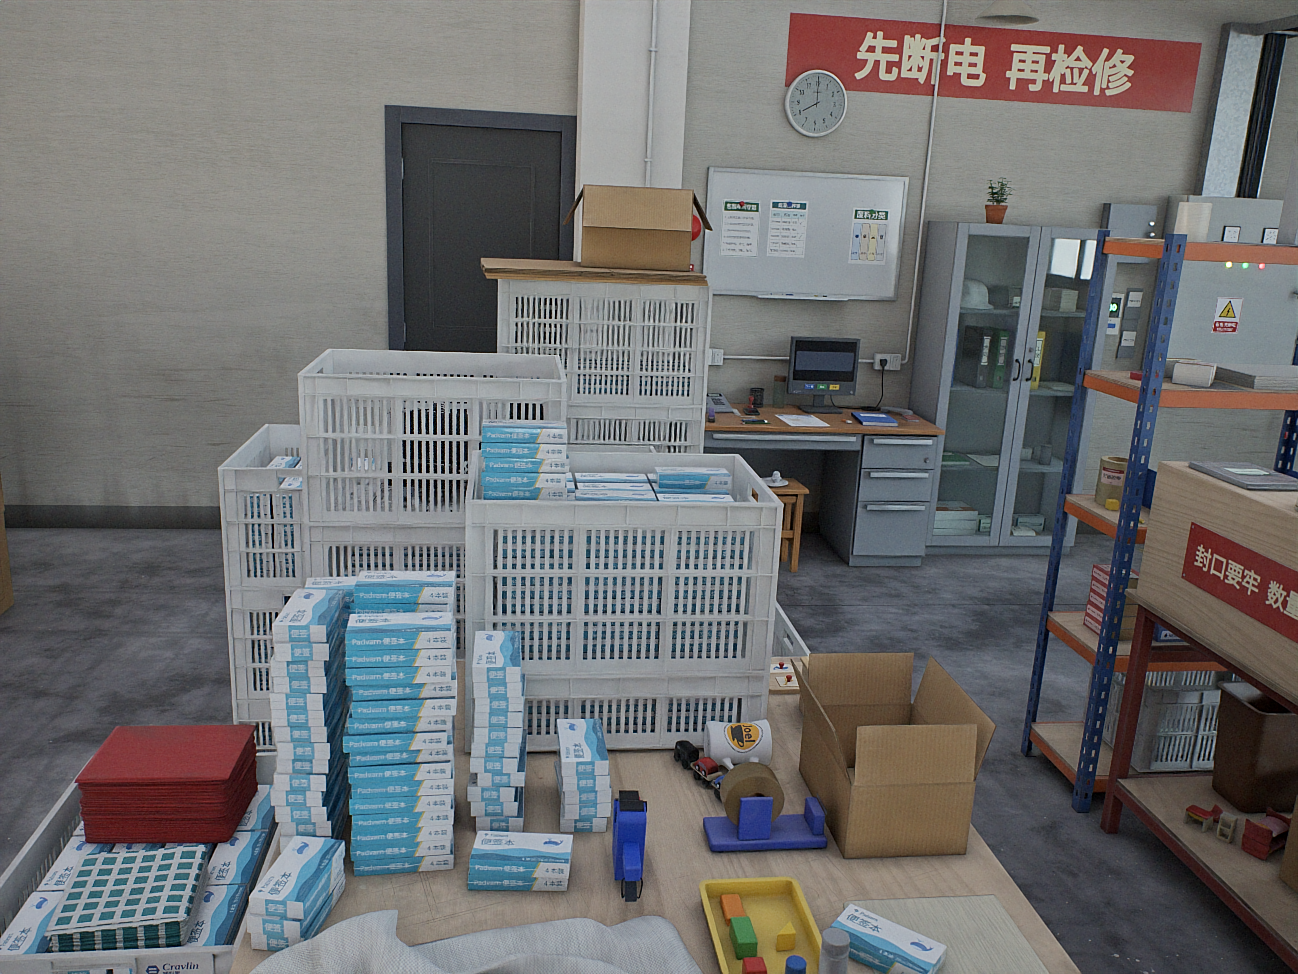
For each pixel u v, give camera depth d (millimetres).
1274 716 2978
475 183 5543
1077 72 5776
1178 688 3779
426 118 5408
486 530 1984
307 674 1645
